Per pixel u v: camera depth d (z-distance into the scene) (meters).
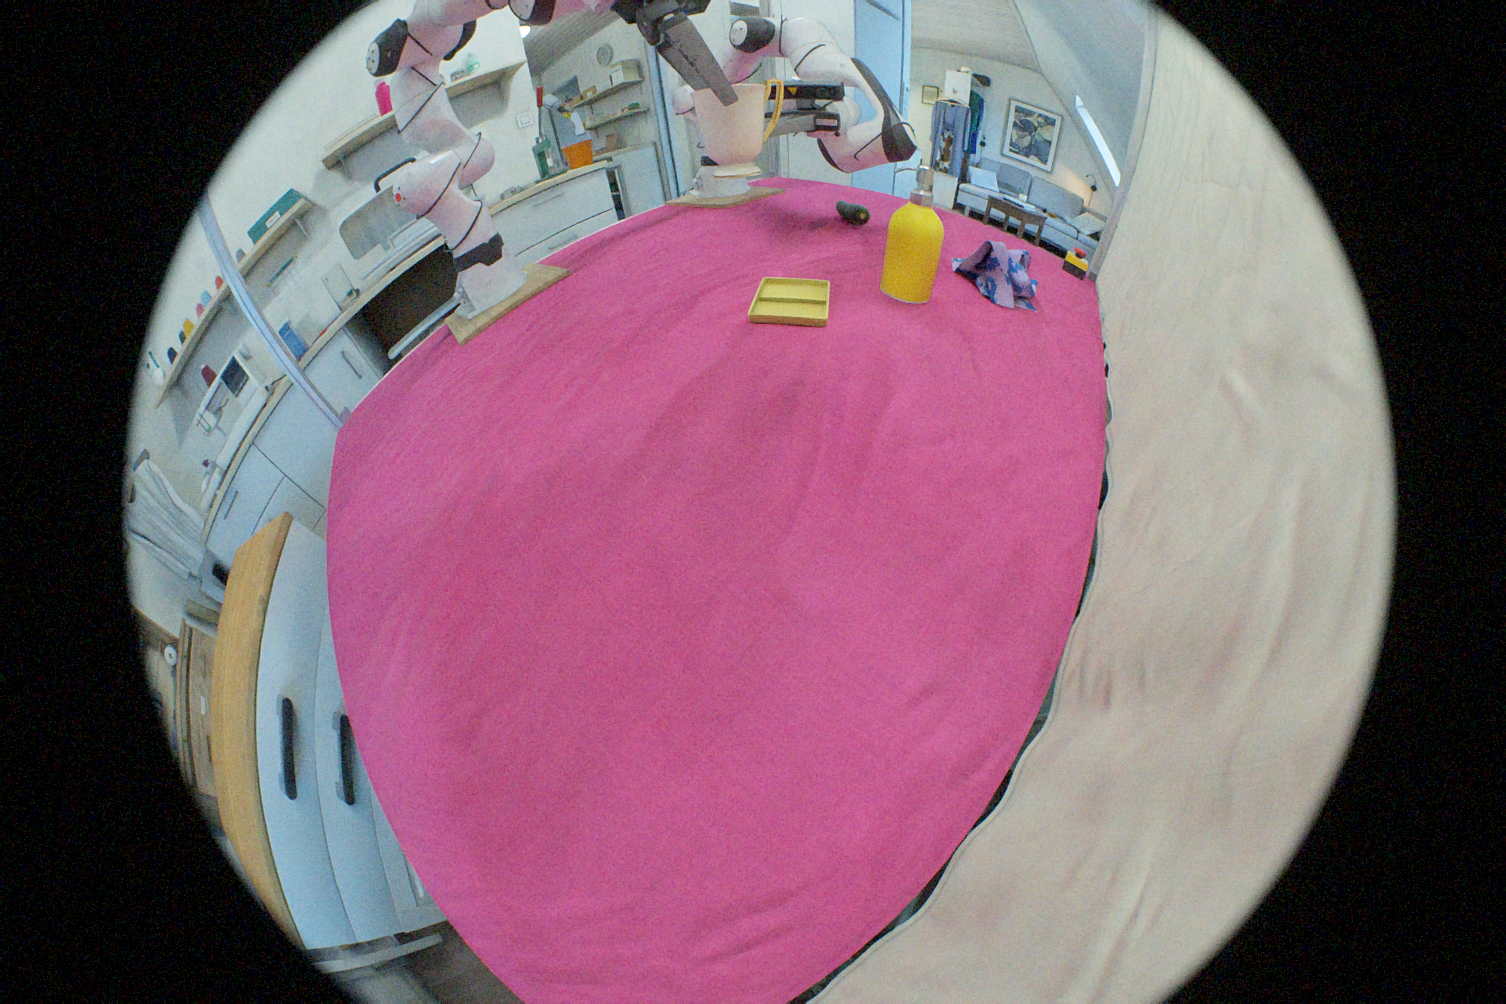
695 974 0.099
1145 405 0.230
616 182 2.410
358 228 0.496
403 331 1.086
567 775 0.183
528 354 0.445
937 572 0.247
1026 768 0.155
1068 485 0.278
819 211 0.731
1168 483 0.157
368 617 0.238
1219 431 0.101
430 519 0.301
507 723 0.199
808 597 0.245
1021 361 0.378
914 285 0.422
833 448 0.311
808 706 0.207
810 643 0.229
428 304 1.129
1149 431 0.211
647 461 0.316
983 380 0.356
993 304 0.460
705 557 0.265
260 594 0.162
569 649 0.231
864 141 0.415
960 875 0.119
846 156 0.458
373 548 0.285
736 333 0.414
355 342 0.649
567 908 0.123
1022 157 2.388
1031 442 0.307
